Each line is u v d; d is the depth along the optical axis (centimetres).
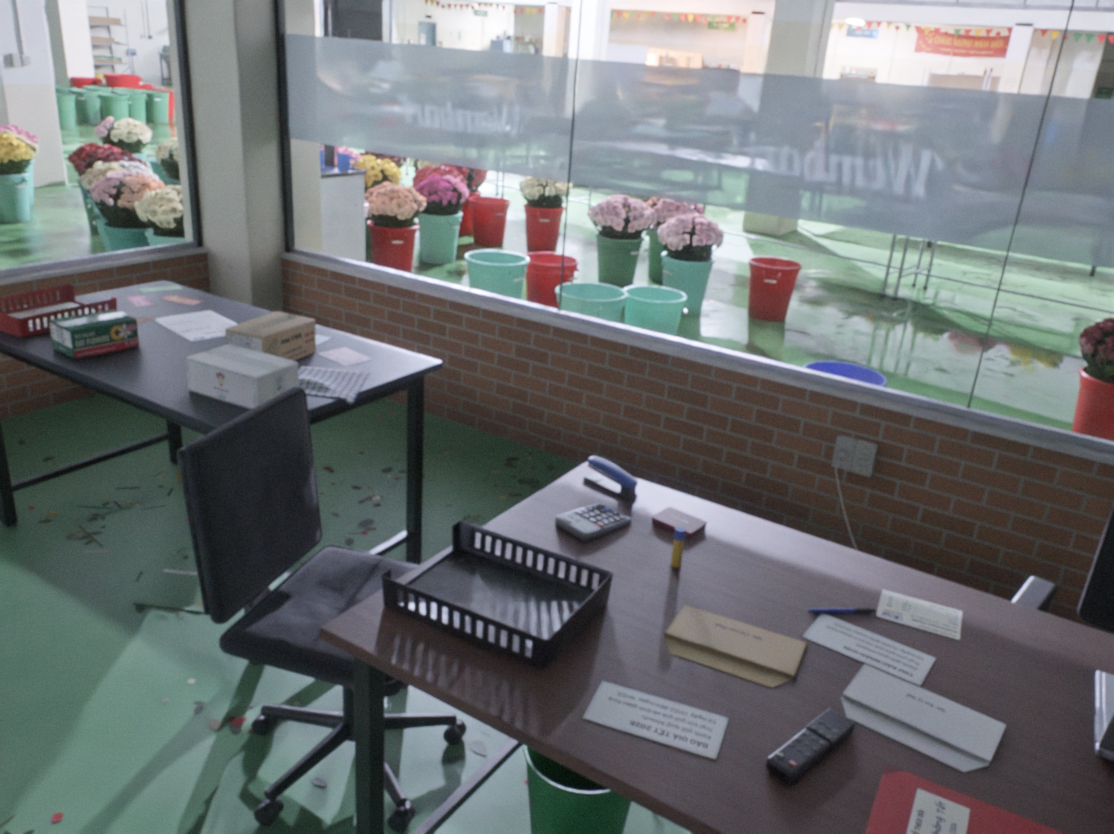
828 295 741.4
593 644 160.7
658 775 132.7
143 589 296.7
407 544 316.9
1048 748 144.2
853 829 126.1
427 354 440.5
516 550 180.4
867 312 698.6
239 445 202.7
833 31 2590.5
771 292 644.2
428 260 747.7
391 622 162.6
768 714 146.8
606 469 215.5
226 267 471.5
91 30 2202.8
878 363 579.6
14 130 820.2
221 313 326.5
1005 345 638.8
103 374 263.8
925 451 325.0
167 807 216.0
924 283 783.7
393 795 213.6
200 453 191.1
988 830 125.6
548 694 147.5
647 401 381.2
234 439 201.0
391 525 346.0
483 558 183.9
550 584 176.8
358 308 456.8
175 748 233.4
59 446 388.9
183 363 276.7
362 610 165.3
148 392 253.6
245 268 463.8
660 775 132.8
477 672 151.4
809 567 190.5
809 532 358.1
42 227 769.3
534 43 3106.0
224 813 215.5
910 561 339.3
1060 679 161.0
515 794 226.8
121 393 255.1
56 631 273.9
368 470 388.0
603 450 400.3
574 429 405.6
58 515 336.2
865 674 157.3
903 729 145.7
